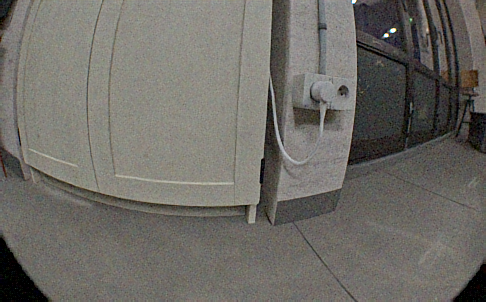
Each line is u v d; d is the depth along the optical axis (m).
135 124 0.298
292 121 0.365
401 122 0.763
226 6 0.326
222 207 0.404
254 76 0.341
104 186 0.273
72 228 0.172
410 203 0.355
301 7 0.355
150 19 0.291
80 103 0.254
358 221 0.350
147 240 0.256
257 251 0.283
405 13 0.732
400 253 0.181
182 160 0.325
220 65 0.332
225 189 0.341
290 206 0.379
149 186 0.302
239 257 0.262
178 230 0.319
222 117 0.339
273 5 0.459
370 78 0.667
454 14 1.101
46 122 0.225
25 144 0.183
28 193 0.140
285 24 0.377
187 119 0.323
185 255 0.245
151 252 0.226
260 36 0.339
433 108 0.924
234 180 0.346
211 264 0.234
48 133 0.228
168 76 0.310
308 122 0.374
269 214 0.403
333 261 0.230
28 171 0.197
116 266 0.150
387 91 0.707
